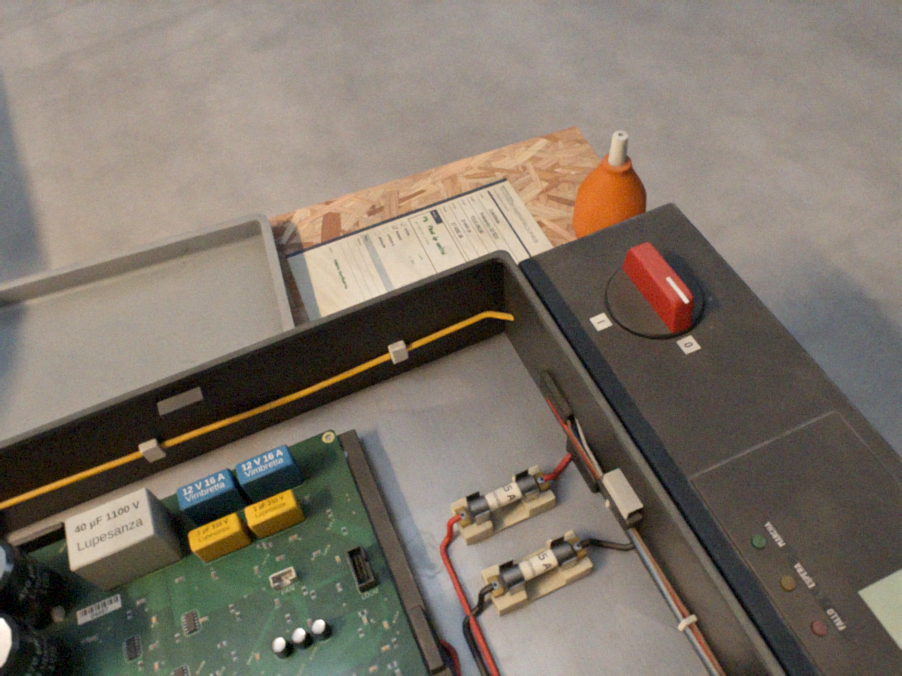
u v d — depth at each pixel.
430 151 1.884
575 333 0.399
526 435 0.429
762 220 1.658
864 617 0.304
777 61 1.979
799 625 0.304
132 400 0.377
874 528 0.324
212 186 1.876
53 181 1.940
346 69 2.118
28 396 0.565
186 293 0.612
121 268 0.623
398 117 1.973
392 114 1.983
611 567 0.381
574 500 0.404
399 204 0.657
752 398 0.367
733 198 1.704
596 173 0.542
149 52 2.253
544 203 0.642
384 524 0.390
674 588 0.349
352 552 0.375
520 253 0.611
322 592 0.370
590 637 0.362
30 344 0.594
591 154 0.673
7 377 0.577
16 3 2.493
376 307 0.400
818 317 1.496
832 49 1.990
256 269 0.621
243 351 0.385
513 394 0.445
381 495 0.415
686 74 1.979
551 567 0.365
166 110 2.077
